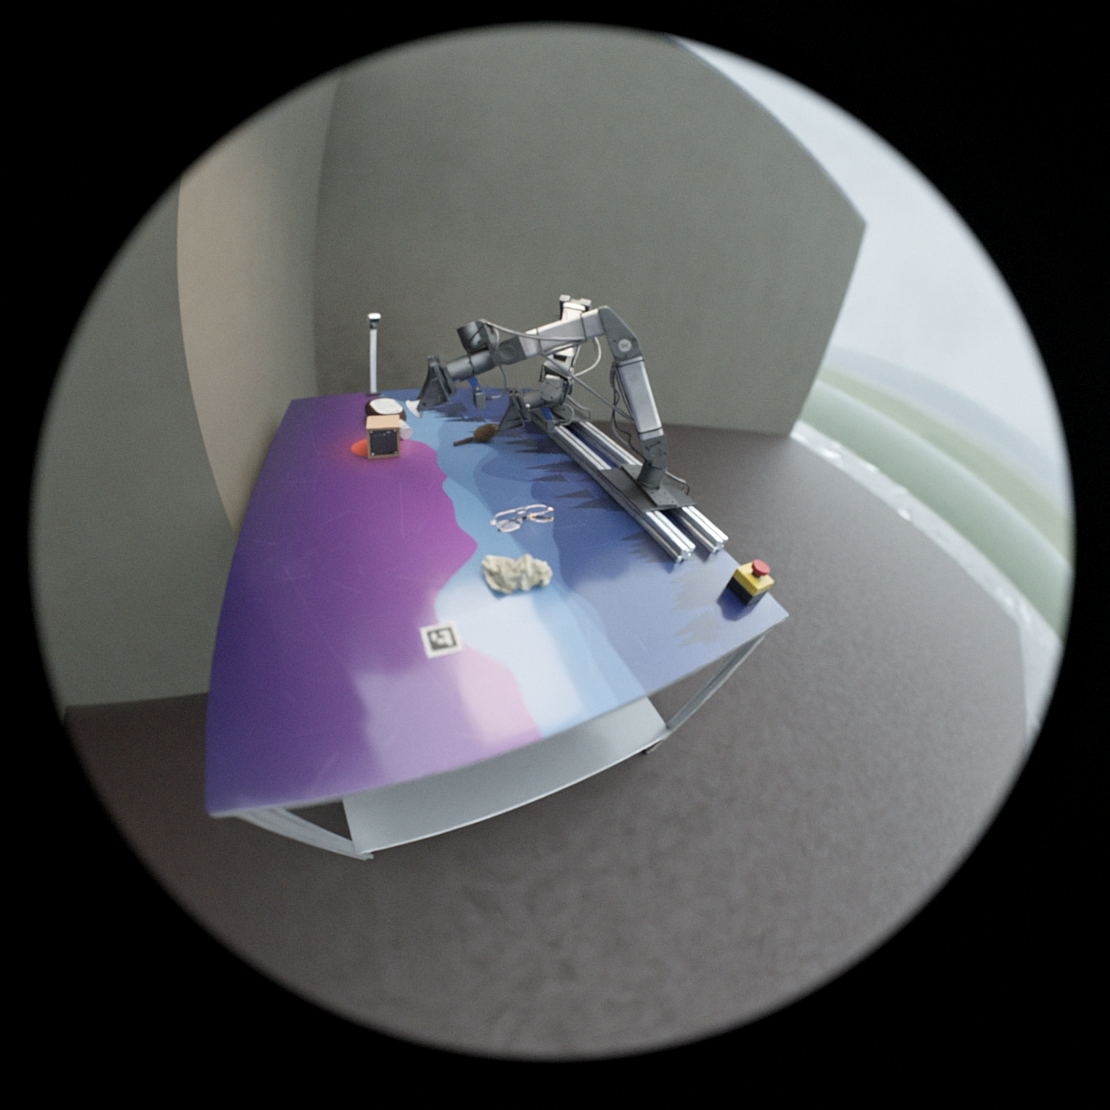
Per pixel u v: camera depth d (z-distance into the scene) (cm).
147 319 36.4
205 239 41.1
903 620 213.6
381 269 211.7
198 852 55.5
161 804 60.1
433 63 109.5
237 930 42.7
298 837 41.9
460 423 117.6
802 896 75.0
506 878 80.8
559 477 99.0
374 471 85.9
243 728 34.0
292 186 93.1
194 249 38.2
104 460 44.2
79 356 29.2
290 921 52.7
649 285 309.1
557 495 91.4
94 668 63.7
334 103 107.4
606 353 344.1
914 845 81.3
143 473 52.2
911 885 66.1
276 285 105.4
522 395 100.2
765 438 523.9
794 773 116.8
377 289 220.5
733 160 230.7
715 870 86.5
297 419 104.2
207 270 46.5
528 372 324.3
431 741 40.6
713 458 380.4
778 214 290.0
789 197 275.7
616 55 132.3
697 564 79.6
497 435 114.3
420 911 67.7
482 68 123.6
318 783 32.4
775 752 124.8
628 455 110.1
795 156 234.5
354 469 85.2
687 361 391.8
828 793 108.6
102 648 63.4
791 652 172.4
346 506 73.2
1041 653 212.4
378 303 227.9
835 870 81.0
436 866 79.8
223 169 35.5
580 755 96.4
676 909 76.0
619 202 240.5
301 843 72.9
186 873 48.0
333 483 78.9
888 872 74.6
